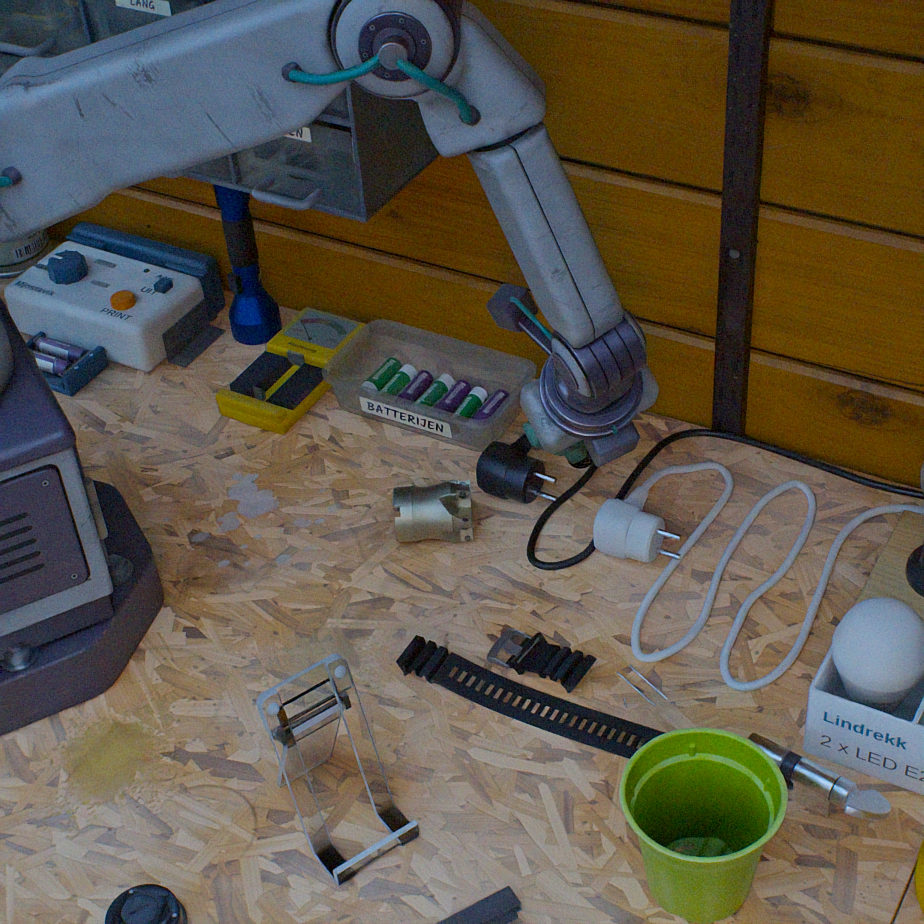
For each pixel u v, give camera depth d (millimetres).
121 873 987
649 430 1281
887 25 1013
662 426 1284
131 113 866
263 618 1148
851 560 1154
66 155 883
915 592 1095
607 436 1071
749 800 936
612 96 1150
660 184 1182
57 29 1236
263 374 1338
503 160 868
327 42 835
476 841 988
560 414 1052
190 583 1180
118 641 1101
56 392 1372
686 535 1185
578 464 1248
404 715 1070
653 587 1138
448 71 841
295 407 1310
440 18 817
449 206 1292
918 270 1109
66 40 1233
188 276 1406
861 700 986
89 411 1349
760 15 1040
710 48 1087
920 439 1195
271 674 1106
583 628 1120
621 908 945
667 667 1087
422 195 1300
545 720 1054
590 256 918
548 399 1057
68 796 1036
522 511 1217
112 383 1377
